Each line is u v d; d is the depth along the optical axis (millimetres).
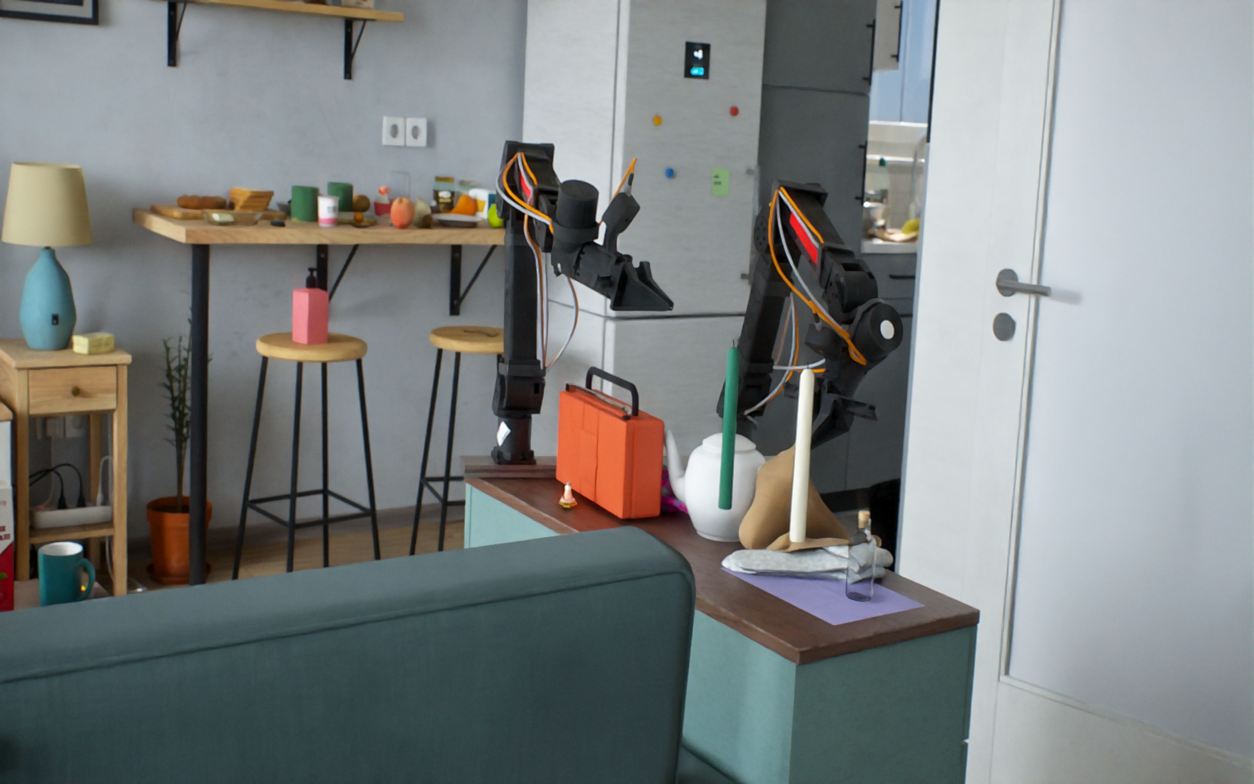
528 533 2419
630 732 1749
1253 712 2959
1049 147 3165
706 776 1928
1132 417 3083
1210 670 3010
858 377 2274
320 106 4912
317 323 4347
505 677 1616
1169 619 3060
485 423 5459
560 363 5164
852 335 2265
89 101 4469
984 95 3799
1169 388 3028
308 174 4918
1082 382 3150
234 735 1434
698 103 4975
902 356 5887
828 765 1935
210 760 1422
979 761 3354
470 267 5334
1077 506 3176
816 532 2289
